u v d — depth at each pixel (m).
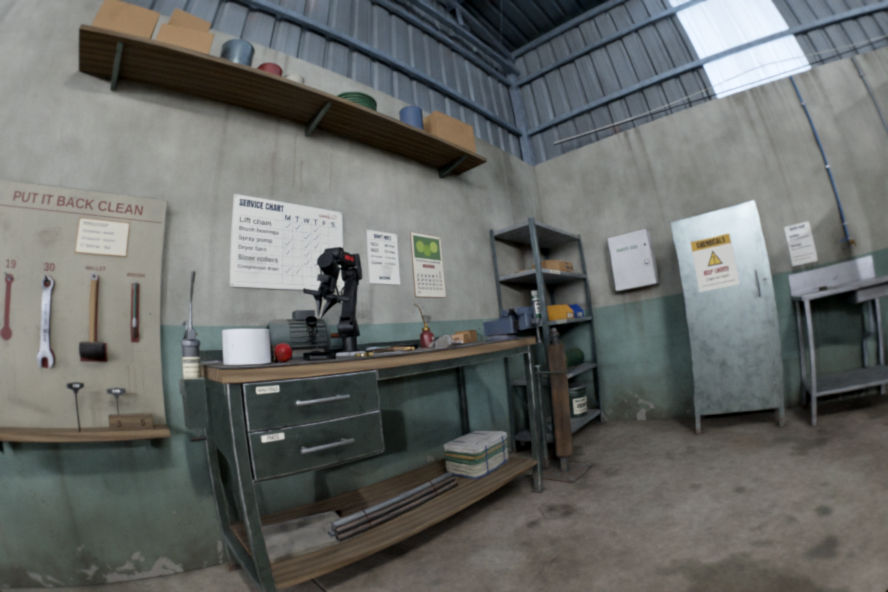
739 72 2.409
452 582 1.072
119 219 1.111
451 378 2.317
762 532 0.851
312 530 1.172
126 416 0.935
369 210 2.114
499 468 1.800
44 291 0.840
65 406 0.830
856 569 0.414
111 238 1.076
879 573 0.333
